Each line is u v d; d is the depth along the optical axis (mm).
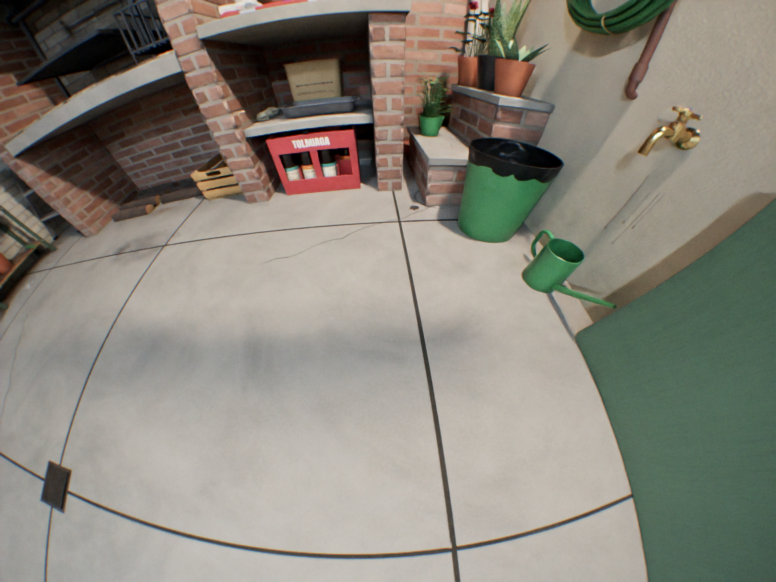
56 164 697
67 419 399
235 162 866
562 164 558
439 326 626
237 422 464
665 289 331
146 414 452
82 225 952
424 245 835
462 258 790
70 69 424
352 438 452
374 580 260
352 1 389
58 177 730
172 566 228
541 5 405
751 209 187
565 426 441
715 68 142
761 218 154
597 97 422
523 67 494
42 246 1004
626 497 311
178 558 244
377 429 465
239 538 299
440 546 304
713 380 227
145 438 412
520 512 334
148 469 365
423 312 655
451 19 722
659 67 236
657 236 387
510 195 628
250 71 743
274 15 397
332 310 664
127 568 194
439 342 596
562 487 355
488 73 644
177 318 648
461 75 792
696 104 210
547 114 618
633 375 391
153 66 440
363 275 747
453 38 814
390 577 264
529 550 278
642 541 232
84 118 606
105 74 613
